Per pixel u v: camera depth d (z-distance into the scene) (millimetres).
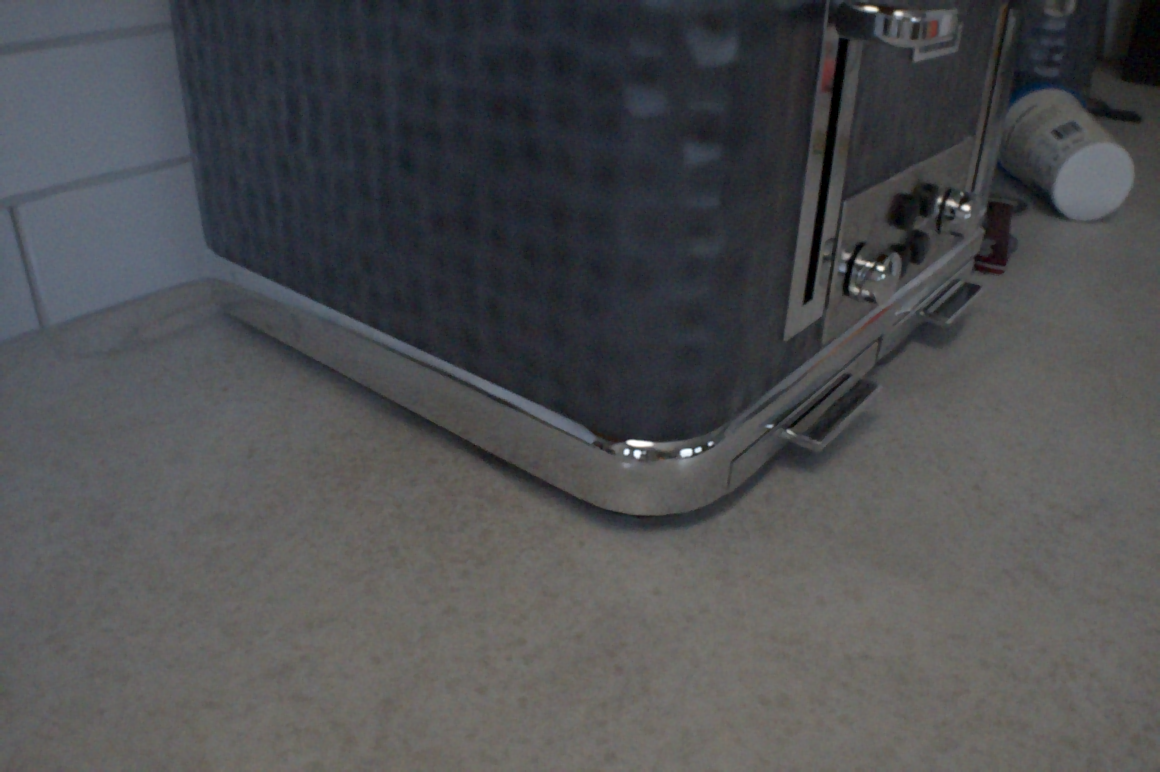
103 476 286
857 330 318
